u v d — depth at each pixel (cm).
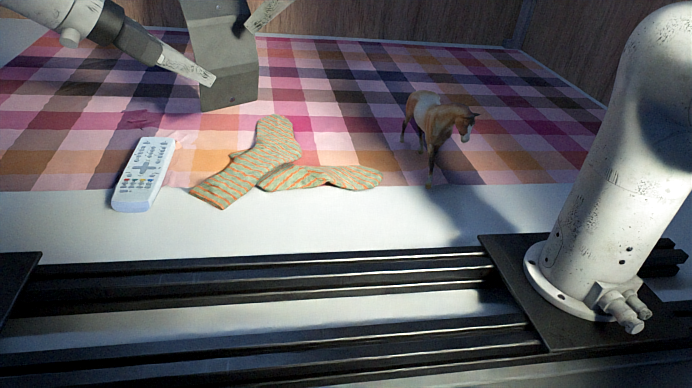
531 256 55.3
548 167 86.4
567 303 49.3
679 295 60.6
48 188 65.0
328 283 51.9
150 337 46.7
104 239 57.8
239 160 73.9
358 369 44.4
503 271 54.0
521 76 130.5
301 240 61.6
